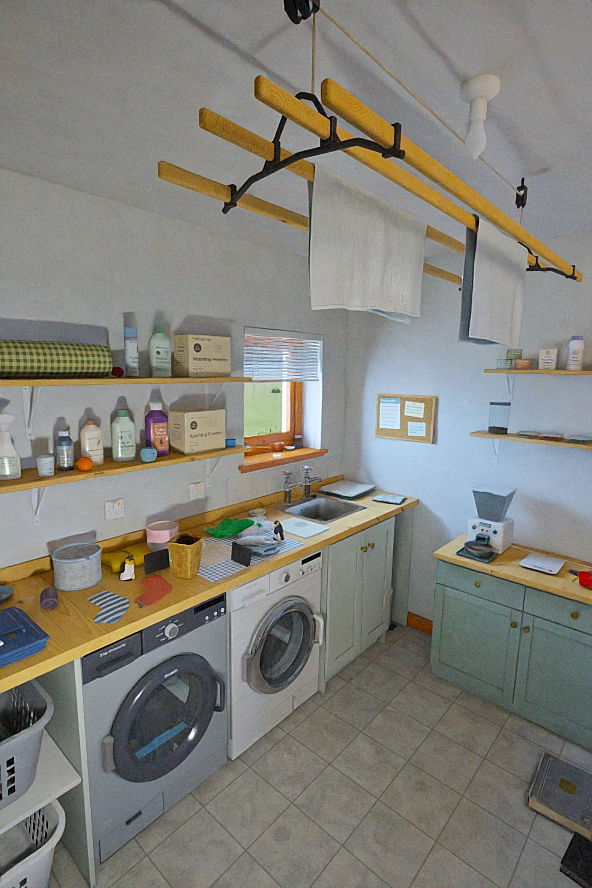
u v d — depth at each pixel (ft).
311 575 7.530
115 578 5.964
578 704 6.982
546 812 5.952
